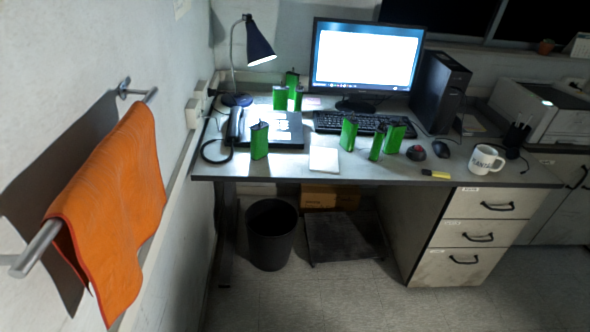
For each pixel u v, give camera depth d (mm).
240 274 1581
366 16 1462
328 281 1596
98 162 378
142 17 645
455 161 1235
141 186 484
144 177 490
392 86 1454
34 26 350
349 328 1409
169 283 881
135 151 451
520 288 1665
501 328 1473
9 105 319
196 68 1143
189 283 1120
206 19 1291
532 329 1483
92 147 474
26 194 345
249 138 1171
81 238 334
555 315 1554
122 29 559
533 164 1274
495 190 1198
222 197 1918
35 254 279
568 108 1323
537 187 1178
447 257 1440
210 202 1517
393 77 1433
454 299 1576
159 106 765
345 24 1296
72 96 421
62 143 403
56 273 398
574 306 1606
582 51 1654
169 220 805
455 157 1259
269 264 1557
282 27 1464
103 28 495
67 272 420
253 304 1459
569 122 1348
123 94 562
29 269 271
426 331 1429
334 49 1340
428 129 1393
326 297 1523
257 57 1198
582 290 1692
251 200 2023
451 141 1364
